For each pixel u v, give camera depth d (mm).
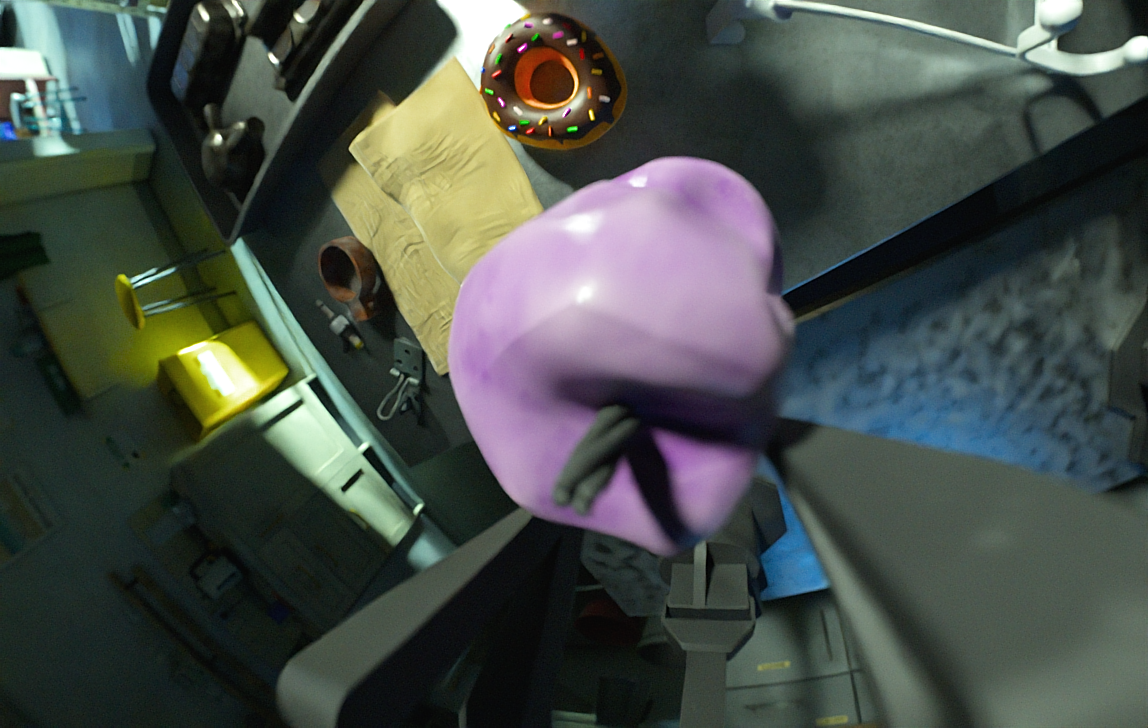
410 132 271
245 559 1227
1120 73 88
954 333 269
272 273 419
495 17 228
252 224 371
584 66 200
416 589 59
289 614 1451
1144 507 366
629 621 1484
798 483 50
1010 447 280
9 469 822
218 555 1278
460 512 1994
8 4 1645
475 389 64
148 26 1250
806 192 220
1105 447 223
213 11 250
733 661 929
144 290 1626
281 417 1621
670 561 406
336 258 373
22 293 981
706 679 272
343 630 50
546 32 196
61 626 766
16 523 777
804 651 816
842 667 705
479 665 1520
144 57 1356
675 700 1334
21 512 808
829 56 175
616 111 218
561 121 219
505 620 73
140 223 1686
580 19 214
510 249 57
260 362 1832
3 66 1353
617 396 53
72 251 1295
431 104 269
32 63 1572
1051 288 209
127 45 1356
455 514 2020
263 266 420
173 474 1128
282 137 278
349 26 217
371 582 1611
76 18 1393
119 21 1291
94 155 1290
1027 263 214
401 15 242
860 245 220
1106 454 224
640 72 220
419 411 427
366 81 277
